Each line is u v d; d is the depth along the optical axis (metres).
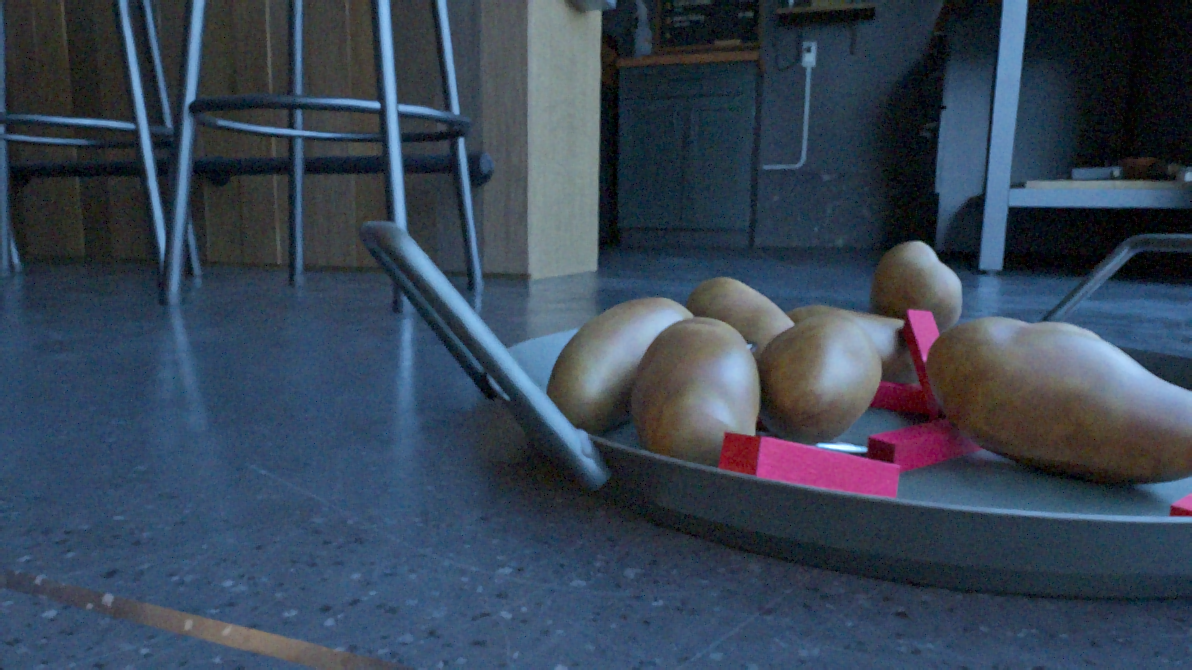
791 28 3.619
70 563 0.223
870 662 0.179
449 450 0.340
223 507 0.268
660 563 0.230
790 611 0.202
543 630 0.191
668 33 3.805
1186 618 0.201
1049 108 2.501
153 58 1.248
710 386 0.268
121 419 0.382
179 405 0.413
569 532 0.252
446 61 1.051
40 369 0.504
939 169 2.639
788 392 0.290
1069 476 0.311
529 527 0.255
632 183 3.697
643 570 0.225
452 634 0.188
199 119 0.938
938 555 0.204
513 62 1.301
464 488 0.292
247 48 1.477
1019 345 0.302
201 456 0.325
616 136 3.978
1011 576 0.204
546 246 1.417
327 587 0.211
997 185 1.697
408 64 1.370
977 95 2.565
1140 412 0.278
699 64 3.504
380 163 1.273
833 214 3.674
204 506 0.269
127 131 1.053
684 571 0.225
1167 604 0.208
